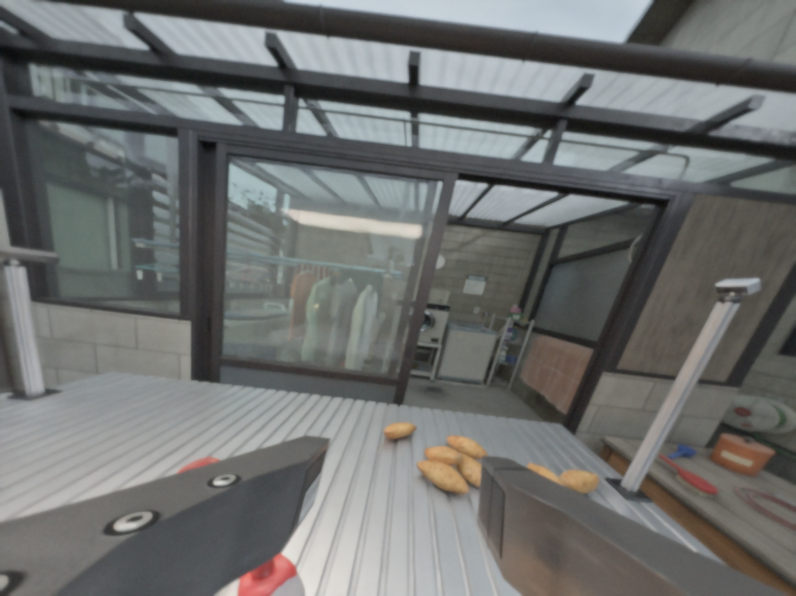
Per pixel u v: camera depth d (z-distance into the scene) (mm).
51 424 541
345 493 452
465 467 520
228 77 868
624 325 1028
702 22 2854
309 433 621
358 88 853
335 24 674
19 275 565
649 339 1039
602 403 1115
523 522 54
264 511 51
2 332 1069
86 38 887
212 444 538
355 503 434
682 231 936
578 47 665
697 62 667
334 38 770
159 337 1092
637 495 529
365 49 784
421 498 462
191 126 893
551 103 849
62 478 412
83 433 523
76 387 702
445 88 847
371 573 329
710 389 1086
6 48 861
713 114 888
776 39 2133
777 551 598
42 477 409
